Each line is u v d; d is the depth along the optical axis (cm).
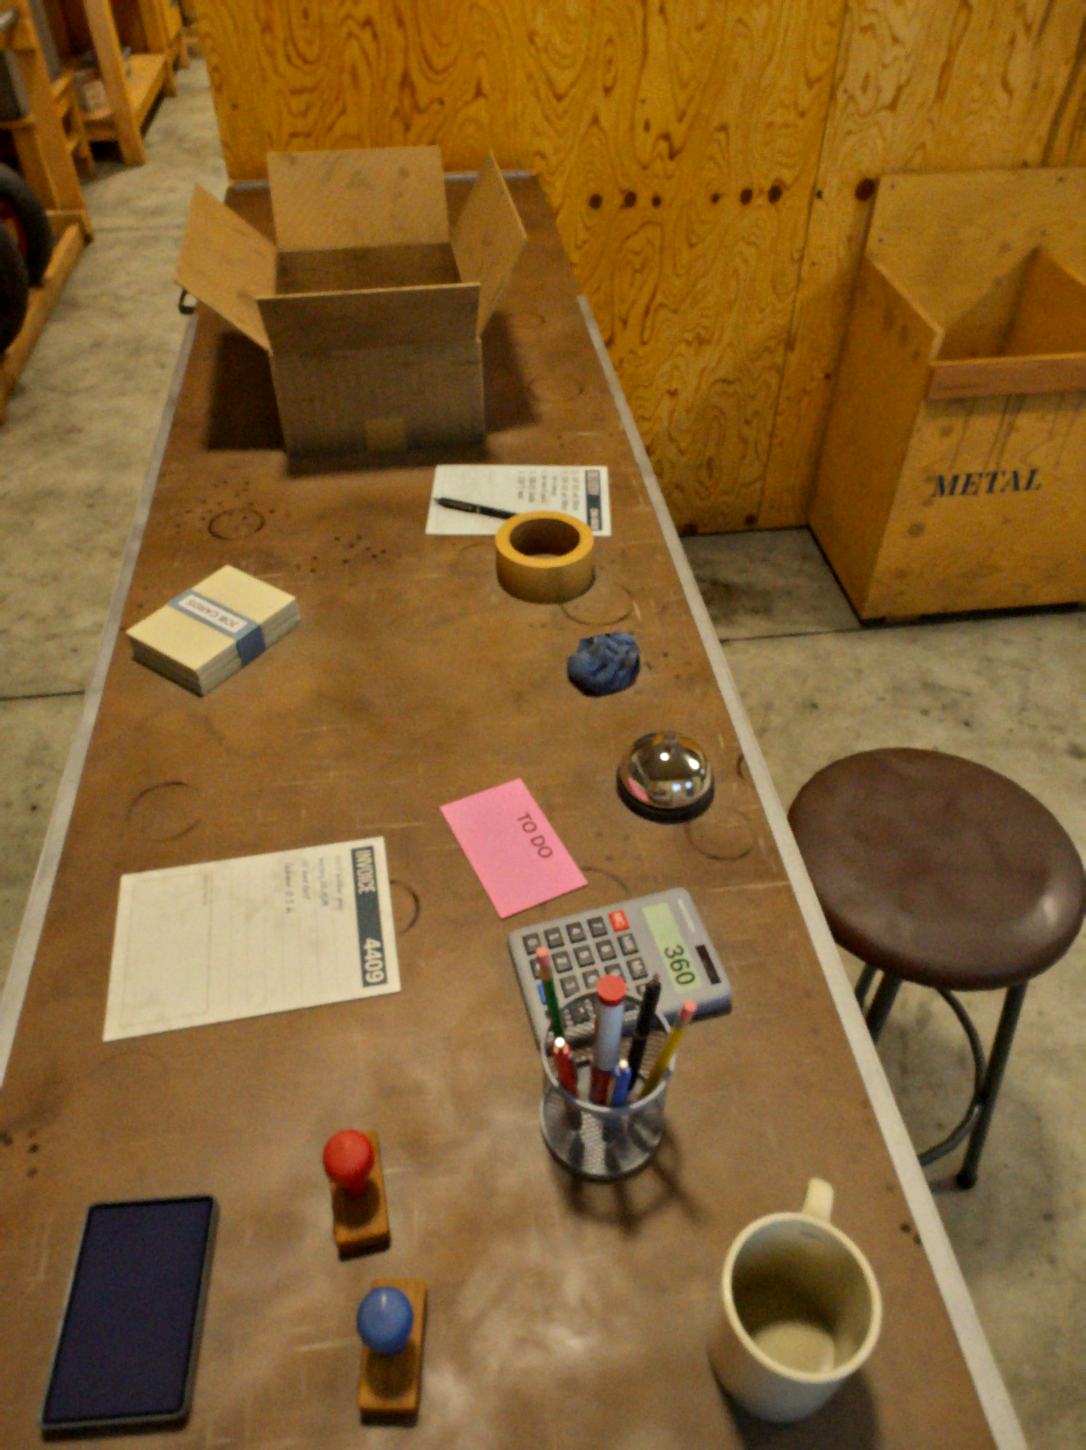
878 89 210.5
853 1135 68.9
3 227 312.8
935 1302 61.7
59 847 86.0
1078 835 208.2
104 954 78.8
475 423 131.2
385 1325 54.7
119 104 488.6
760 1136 68.9
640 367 246.0
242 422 137.0
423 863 85.0
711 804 89.6
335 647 104.4
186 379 145.7
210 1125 69.4
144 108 528.8
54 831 87.2
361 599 110.0
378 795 90.3
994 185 224.7
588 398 141.8
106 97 517.5
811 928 80.4
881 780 123.9
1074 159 225.0
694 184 218.8
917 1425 57.3
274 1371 59.2
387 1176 67.0
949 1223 155.1
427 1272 62.9
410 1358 58.0
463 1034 74.1
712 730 96.1
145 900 82.1
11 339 331.3
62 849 86.0
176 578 112.6
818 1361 58.9
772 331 243.8
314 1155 67.9
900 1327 60.8
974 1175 156.5
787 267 233.7
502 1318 61.1
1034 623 256.1
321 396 125.5
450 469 128.2
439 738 95.3
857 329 238.9
